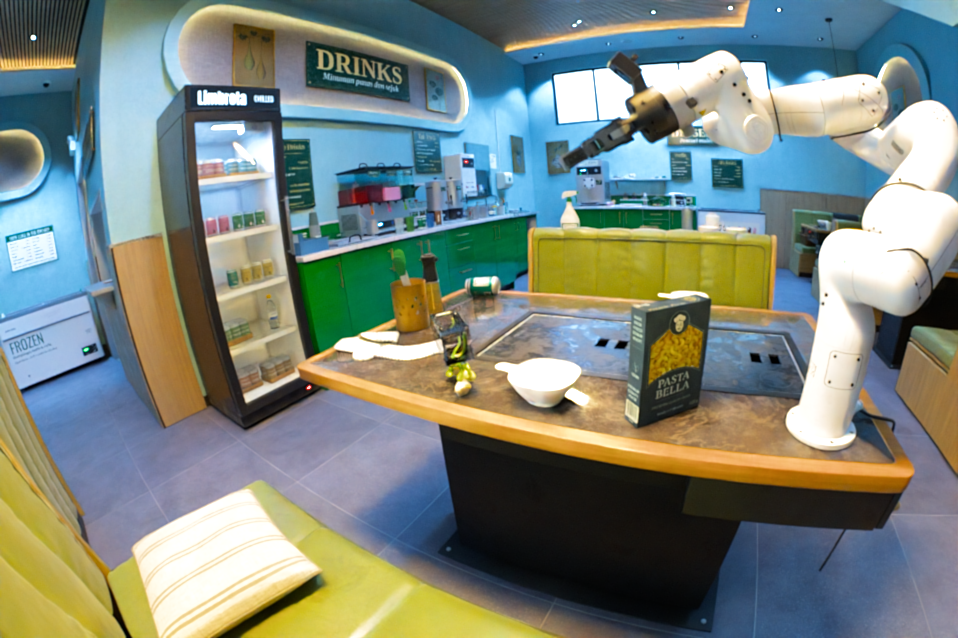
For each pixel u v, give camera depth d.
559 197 6.318
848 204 3.976
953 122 0.265
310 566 0.584
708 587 0.755
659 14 3.717
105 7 1.114
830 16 2.583
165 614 0.386
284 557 0.575
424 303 1.100
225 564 0.511
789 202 4.479
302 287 2.198
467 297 1.420
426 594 0.602
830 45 3.292
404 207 3.304
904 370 1.420
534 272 2.080
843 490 0.359
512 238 4.460
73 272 3.021
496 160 5.323
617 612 0.845
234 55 1.967
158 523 1.123
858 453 0.379
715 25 3.751
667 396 0.565
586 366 0.802
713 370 0.712
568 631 0.818
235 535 0.583
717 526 0.706
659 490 0.759
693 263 1.665
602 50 5.085
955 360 0.959
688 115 0.434
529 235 2.058
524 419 0.627
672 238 1.696
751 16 3.171
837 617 0.591
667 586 0.818
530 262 2.080
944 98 1.630
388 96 3.357
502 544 1.071
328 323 2.346
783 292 3.654
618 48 4.950
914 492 0.853
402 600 0.591
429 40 3.769
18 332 2.139
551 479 0.897
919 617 0.449
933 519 0.704
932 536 0.649
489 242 4.015
